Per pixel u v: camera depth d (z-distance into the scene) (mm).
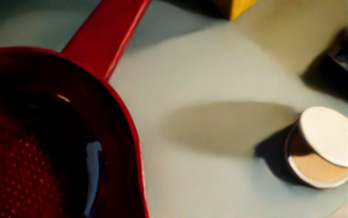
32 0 783
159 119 758
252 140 756
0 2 781
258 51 779
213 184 744
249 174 748
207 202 740
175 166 747
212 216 737
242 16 787
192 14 786
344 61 753
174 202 739
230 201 741
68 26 777
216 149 753
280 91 770
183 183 743
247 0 761
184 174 746
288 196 745
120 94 762
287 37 784
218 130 757
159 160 748
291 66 776
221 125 759
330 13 792
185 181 744
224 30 783
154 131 755
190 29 782
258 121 761
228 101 765
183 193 741
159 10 785
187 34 780
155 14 784
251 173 749
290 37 784
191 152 751
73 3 783
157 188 741
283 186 747
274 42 782
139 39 777
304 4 794
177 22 783
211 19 785
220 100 765
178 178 744
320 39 785
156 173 745
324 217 741
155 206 737
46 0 783
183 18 784
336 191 748
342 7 795
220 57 776
